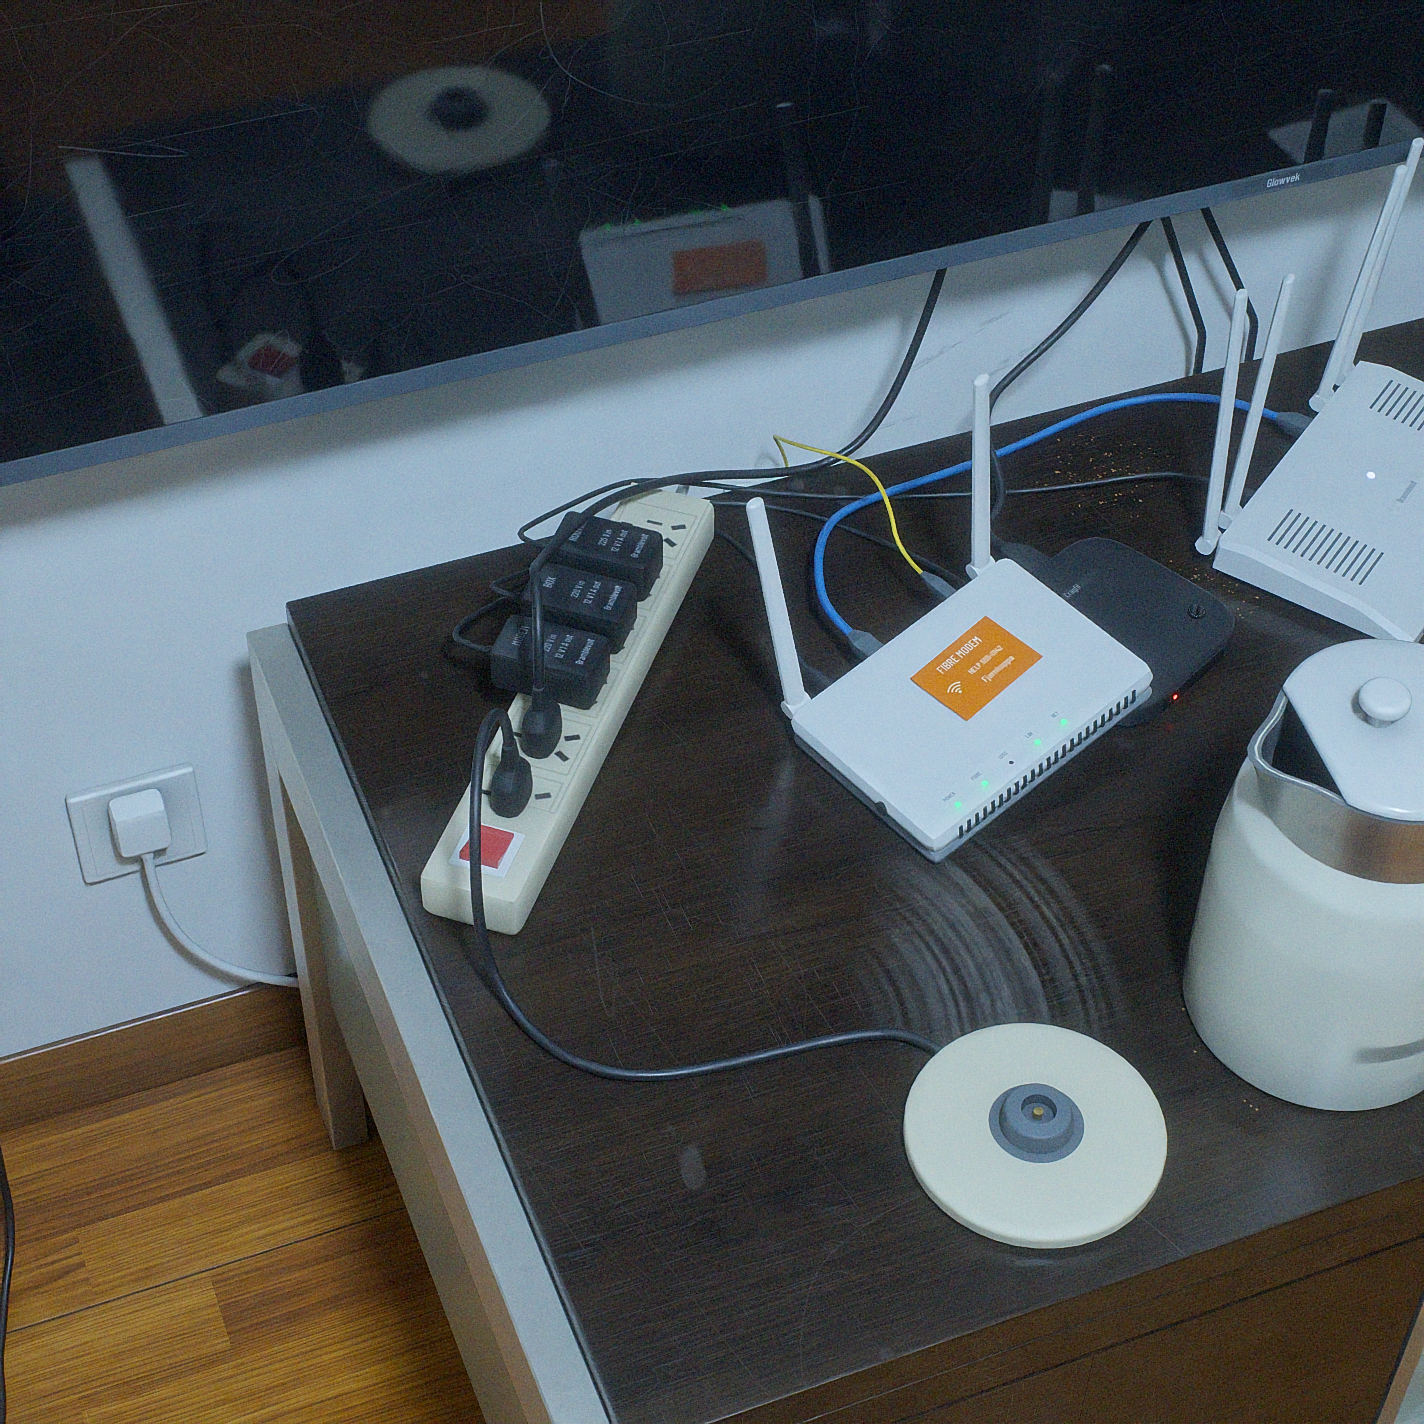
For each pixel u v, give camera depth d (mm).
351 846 1514
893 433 1812
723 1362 1275
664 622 1588
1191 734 1563
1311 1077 1362
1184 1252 1321
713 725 1561
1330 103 1611
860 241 1547
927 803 1480
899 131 1502
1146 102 1556
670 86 1423
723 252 1514
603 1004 1420
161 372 1427
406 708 1566
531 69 1383
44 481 1574
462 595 1632
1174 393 1761
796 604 1632
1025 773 1491
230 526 1651
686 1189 1341
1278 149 1621
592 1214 1330
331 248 1413
